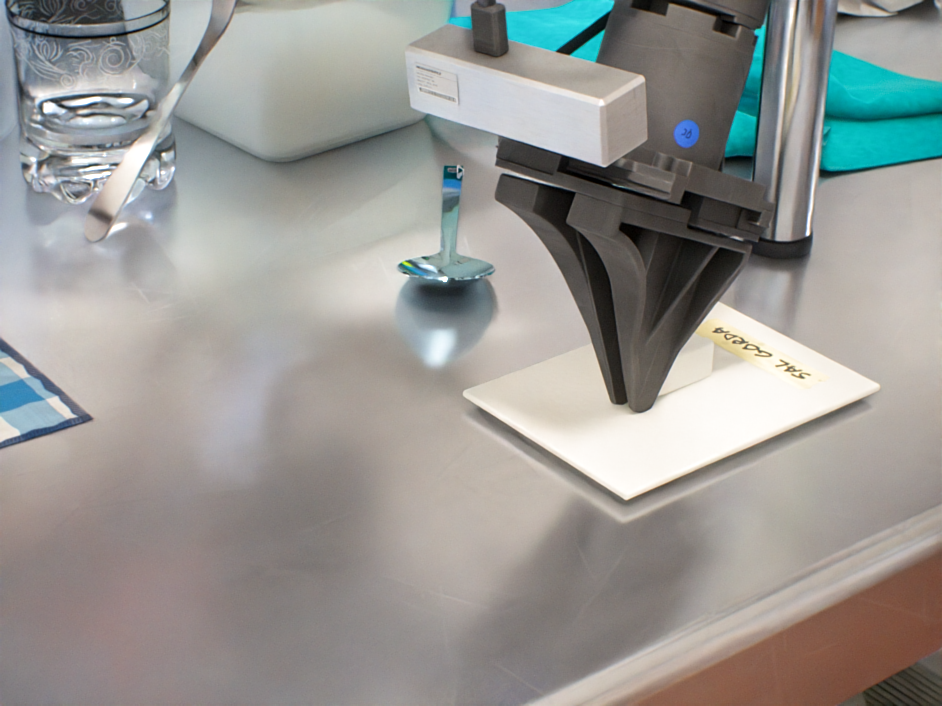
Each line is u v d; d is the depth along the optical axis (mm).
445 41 720
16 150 1066
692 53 746
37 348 874
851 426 831
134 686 669
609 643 696
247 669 679
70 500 768
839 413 840
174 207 1006
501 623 705
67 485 777
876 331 906
